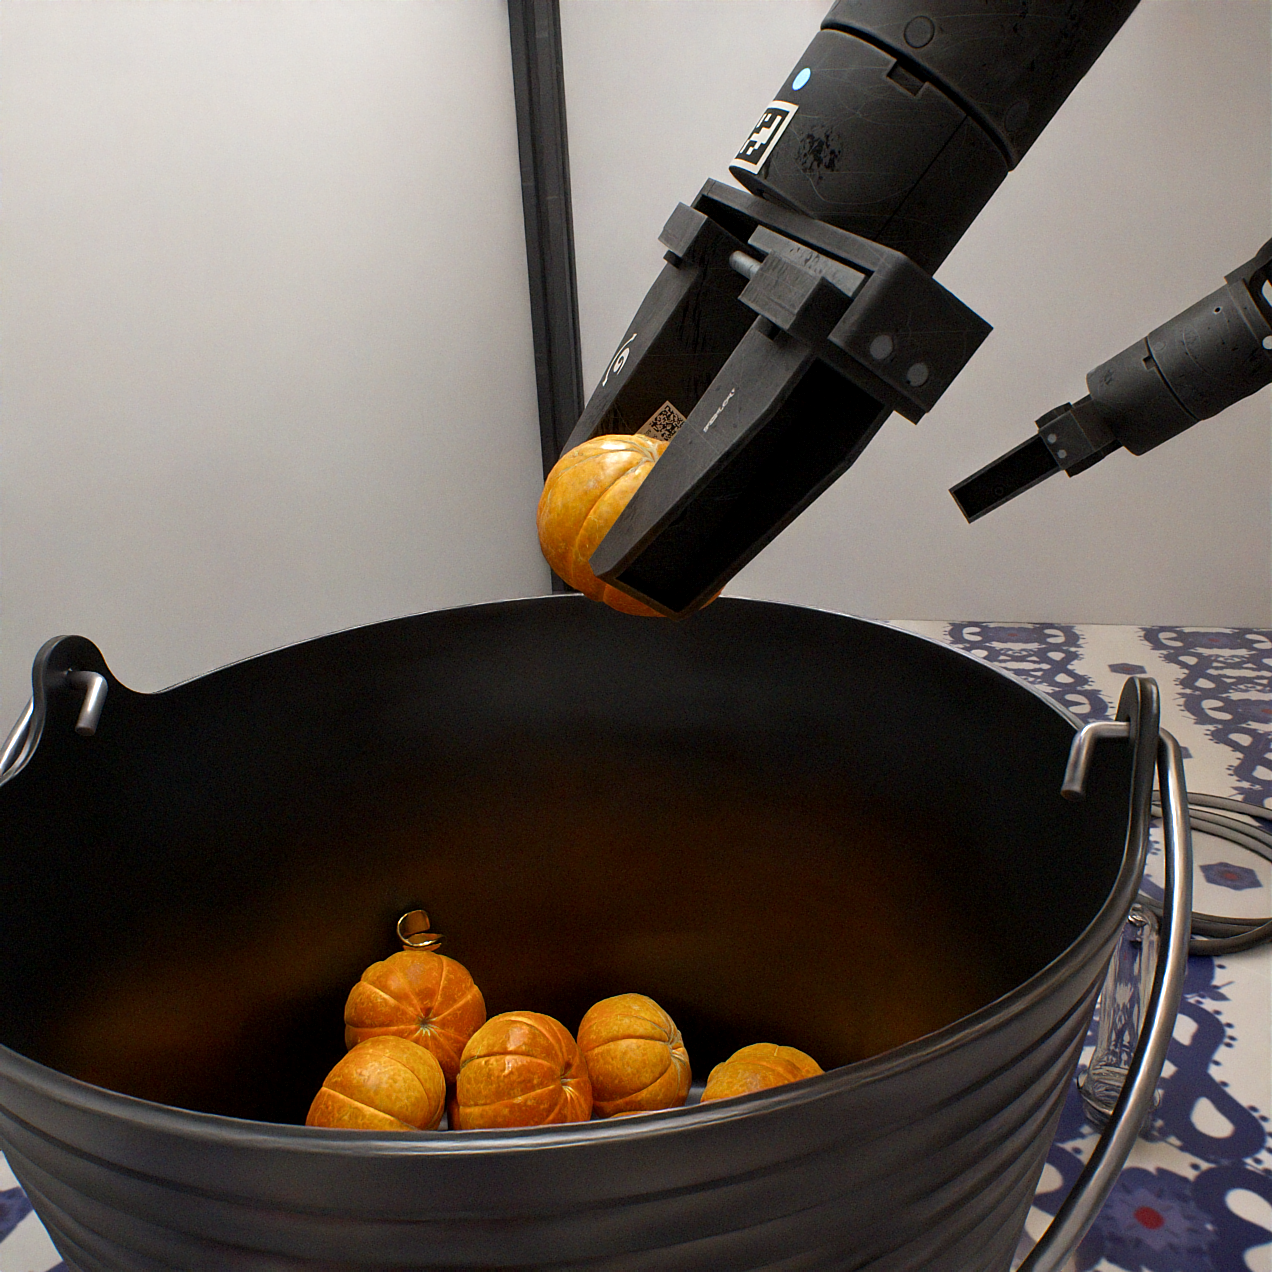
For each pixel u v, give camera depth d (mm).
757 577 1201
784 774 465
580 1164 178
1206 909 630
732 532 264
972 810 390
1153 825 726
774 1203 196
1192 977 572
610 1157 178
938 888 407
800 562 1184
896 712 426
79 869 363
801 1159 193
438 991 447
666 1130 178
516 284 1090
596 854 501
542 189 1099
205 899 415
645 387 315
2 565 488
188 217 604
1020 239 1036
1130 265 1021
